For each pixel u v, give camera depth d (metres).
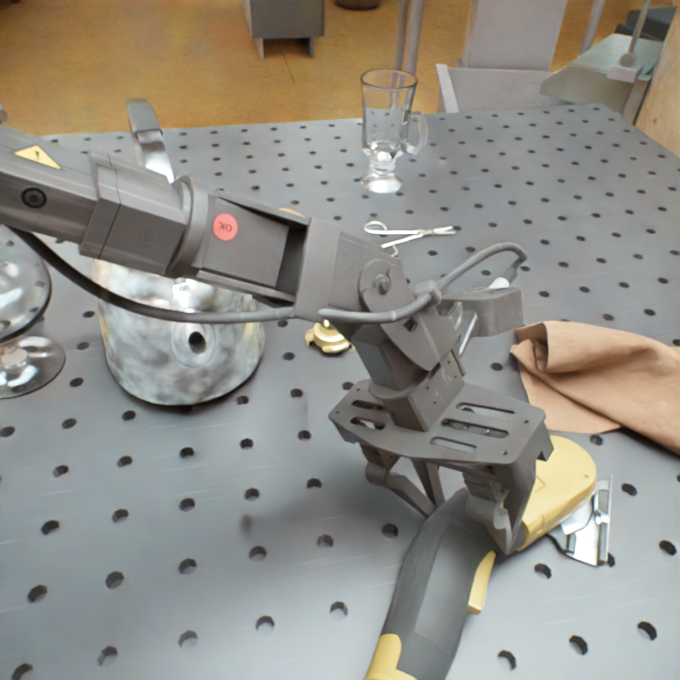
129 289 0.442
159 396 0.495
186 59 3.533
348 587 0.404
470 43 1.615
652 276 0.686
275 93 3.152
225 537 0.430
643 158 0.922
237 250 0.260
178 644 0.375
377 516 0.445
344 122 1.006
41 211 0.210
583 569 0.418
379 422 0.376
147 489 0.458
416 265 0.693
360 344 0.331
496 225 0.768
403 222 0.765
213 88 3.186
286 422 0.511
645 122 1.172
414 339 0.312
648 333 0.610
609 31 4.170
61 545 0.423
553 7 1.536
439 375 0.349
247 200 0.258
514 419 0.323
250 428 0.505
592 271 0.691
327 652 0.373
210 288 0.453
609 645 0.380
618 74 1.220
